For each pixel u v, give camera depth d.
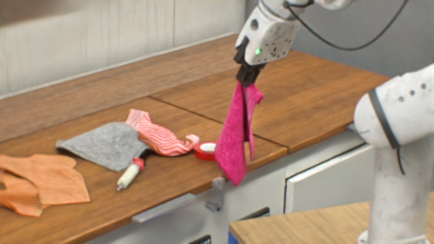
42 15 2.214
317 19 2.553
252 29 1.681
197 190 1.777
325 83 2.316
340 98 2.222
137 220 1.657
